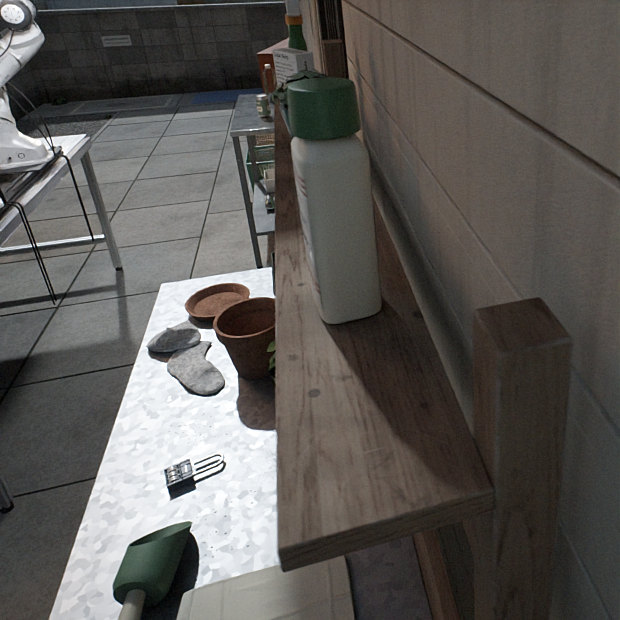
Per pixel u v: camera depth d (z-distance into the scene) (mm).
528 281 448
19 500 1836
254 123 2948
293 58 1025
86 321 2726
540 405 319
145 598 738
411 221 930
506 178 465
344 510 325
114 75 6852
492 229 519
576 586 436
